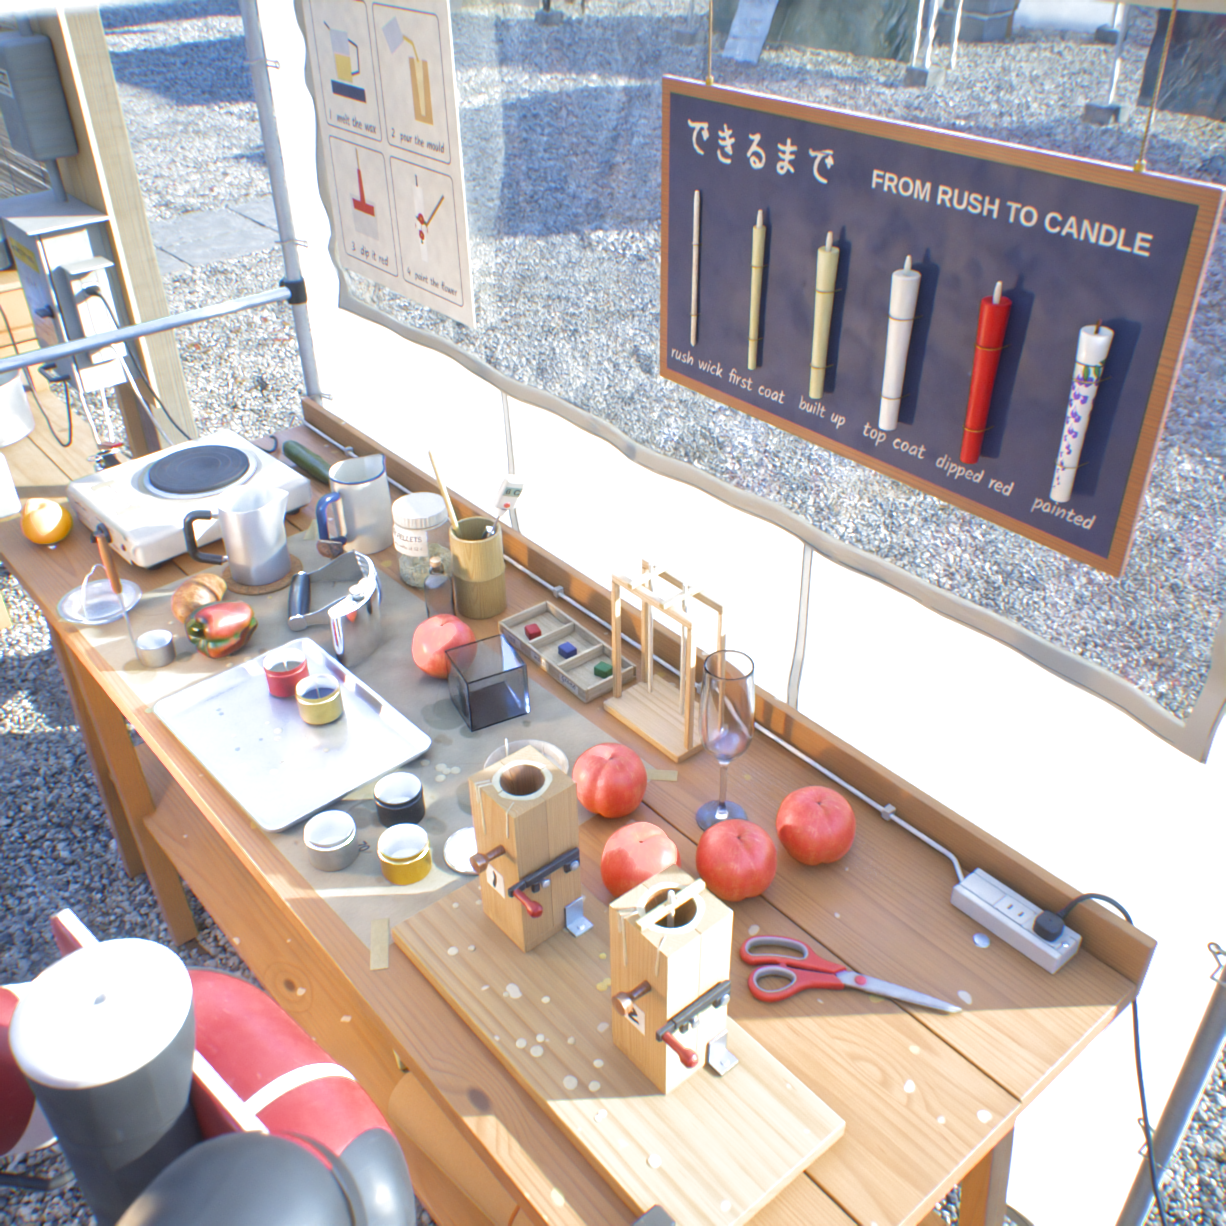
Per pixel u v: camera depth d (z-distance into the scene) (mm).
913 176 1079
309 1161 450
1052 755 1245
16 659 2990
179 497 1845
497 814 1093
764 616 1552
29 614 3161
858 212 1141
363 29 1701
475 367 1864
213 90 8808
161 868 2144
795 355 1276
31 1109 748
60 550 1858
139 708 1529
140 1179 589
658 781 1398
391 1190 761
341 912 1242
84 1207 1837
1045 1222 1549
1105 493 1050
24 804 2582
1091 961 1173
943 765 1394
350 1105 791
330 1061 834
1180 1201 1808
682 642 1392
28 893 2357
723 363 1368
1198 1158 1856
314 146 1982
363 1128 780
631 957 988
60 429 3533
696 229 1312
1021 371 1069
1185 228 911
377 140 1785
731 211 1269
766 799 1370
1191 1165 1840
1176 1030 1245
